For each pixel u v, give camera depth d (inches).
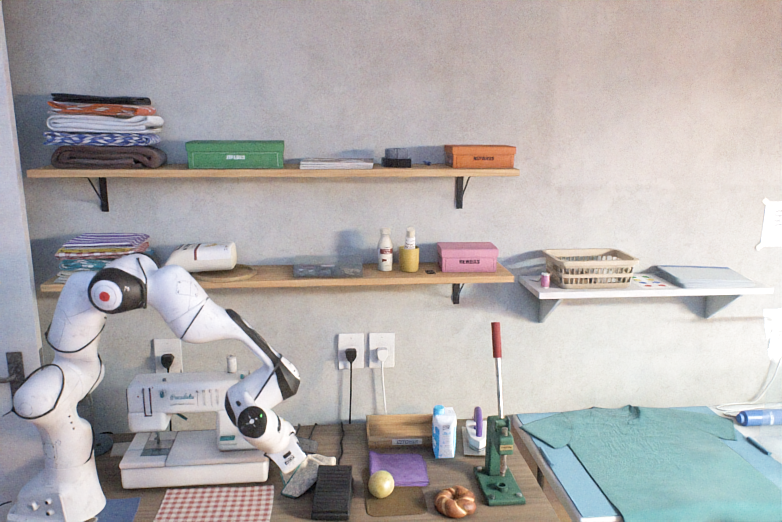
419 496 67.67
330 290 81.01
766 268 86.73
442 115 77.59
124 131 67.76
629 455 76.24
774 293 87.70
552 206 81.61
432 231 80.69
